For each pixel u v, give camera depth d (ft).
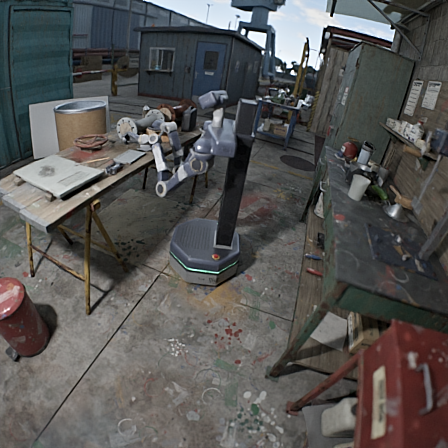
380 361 1.862
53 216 3.104
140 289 5.347
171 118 6.808
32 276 4.954
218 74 22.841
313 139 19.713
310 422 2.765
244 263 6.541
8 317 2.851
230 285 5.862
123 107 20.604
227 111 23.733
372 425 1.463
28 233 4.590
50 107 8.946
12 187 3.538
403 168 5.115
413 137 4.017
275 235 7.745
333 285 2.608
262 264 6.600
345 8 6.275
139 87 26.328
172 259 5.731
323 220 7.480
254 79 32.811
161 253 6.382
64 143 7.137
